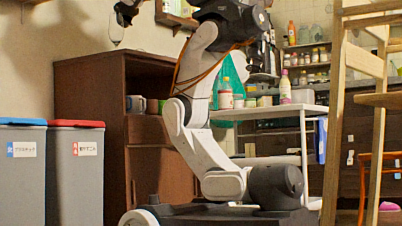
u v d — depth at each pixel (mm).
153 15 3250
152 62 2505
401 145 3350
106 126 2360
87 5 2781
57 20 2599
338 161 1275
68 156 2046
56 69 2543
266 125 3850
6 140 1805
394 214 3142
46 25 2537
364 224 2831
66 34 2644
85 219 2104
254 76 4132
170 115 2268
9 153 1805
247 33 2135
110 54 2355
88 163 2134
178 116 2246
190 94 2271
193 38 2222
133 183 2317
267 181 2004
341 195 3546
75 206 2063
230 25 2147
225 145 3841
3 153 1792
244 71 3905
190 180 2735
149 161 2443
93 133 2165
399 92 1206
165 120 2296
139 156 2388
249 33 2133
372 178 1593
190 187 2730
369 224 1590
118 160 2317
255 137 3904
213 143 2287
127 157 2312
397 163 3354
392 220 2897
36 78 2467
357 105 3515
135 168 2359
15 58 2370
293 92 2934
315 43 4164
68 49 2650
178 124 2244
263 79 4301
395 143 3371
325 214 1254
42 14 2519
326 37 4246
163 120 2506
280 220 1892
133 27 3085
